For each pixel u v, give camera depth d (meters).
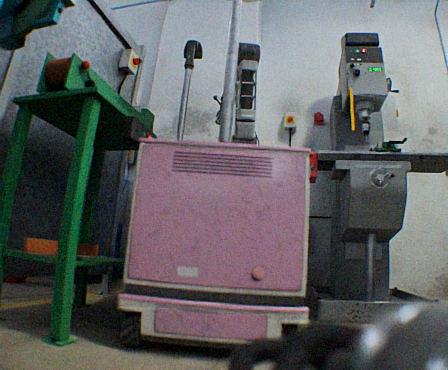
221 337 0.802
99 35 1.554
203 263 0.856
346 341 0.345
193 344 0.807
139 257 0.858
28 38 1.092
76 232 0.857
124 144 1.389
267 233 0.875
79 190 0.870
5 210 0.914
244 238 0.872
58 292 0.797
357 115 2.078
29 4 0.771
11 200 0.938
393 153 1.649
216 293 0.845
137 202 0.893
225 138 0.989
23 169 1.123
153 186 0.903
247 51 1.443
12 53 1.021
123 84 1.830
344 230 1.668
